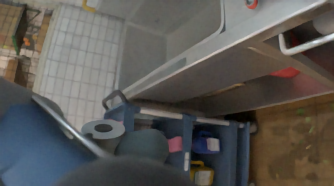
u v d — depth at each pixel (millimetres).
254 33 446
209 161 1394
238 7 501
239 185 1261
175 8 1212
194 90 1099
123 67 1328
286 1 375
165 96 1241
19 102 57
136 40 1402
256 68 772
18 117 51
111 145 114
